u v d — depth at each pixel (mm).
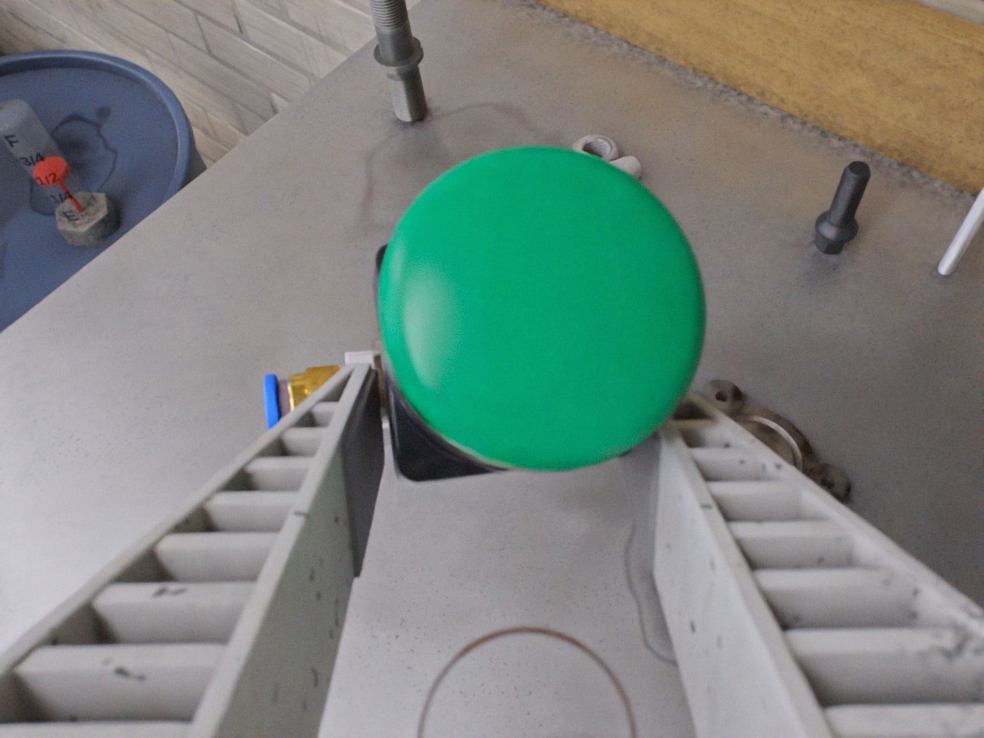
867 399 442
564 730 372
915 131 500
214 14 1087
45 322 514
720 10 530
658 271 99
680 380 99
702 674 91
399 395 120
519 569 411
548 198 98
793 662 68
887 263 485
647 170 537
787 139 541
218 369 486
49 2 1482
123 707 71
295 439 113
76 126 853
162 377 486
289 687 82
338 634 107
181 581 89
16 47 1843
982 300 467
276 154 572
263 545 87
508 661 389
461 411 94
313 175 559
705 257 498
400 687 387
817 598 79
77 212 760
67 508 448
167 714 72
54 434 472
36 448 469
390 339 96
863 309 471
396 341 95
